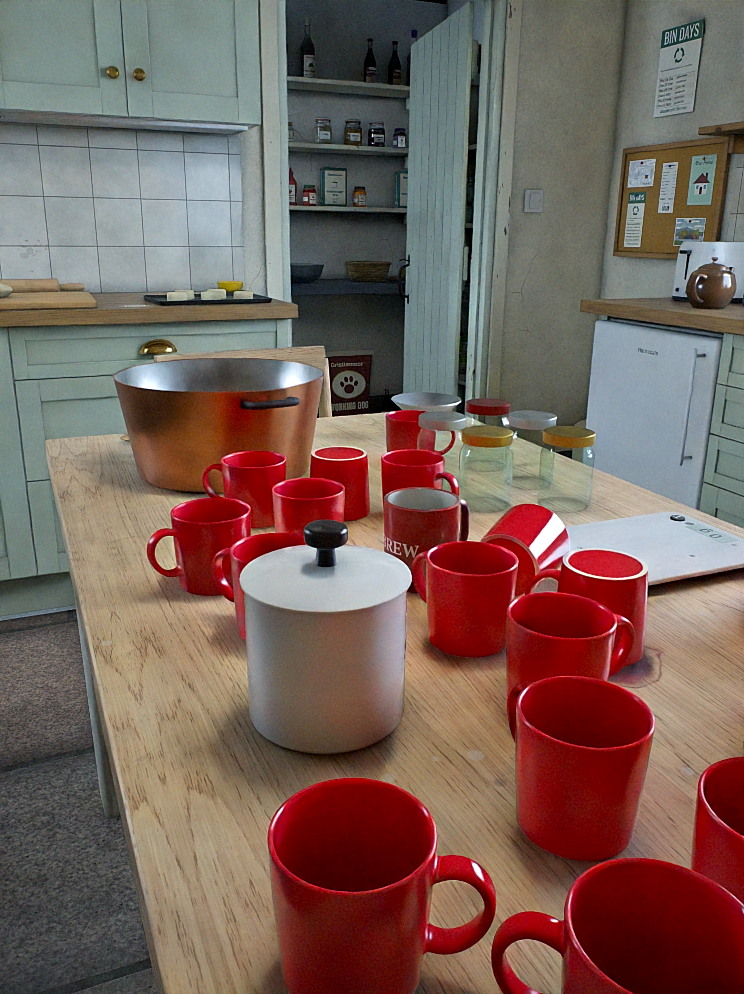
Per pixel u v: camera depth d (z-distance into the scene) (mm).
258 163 2891
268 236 2959
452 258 3519
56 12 2272
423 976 416
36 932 1383
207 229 2876
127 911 1427
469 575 698
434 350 3840
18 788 1735
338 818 441
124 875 1506
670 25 3079
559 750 472
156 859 491
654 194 3231
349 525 1050
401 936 379
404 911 374
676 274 2724
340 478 1047
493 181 3259
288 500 895
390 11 4398
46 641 2351
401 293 4190
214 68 2468
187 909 455
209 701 655
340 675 568
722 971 368
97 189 2704
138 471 1231
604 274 3575
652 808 539
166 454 1151
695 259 2638
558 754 473
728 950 364
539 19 3148
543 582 835
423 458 1094
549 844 497
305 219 4530
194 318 2344
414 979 401
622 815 485
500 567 763
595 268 3564
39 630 2415
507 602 721
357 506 1064
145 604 823
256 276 2997
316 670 565
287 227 2991
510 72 3143
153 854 495
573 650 592
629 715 522
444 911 456
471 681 689
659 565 888
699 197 3025
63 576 2508
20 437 2304
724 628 787
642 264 3359
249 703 620
